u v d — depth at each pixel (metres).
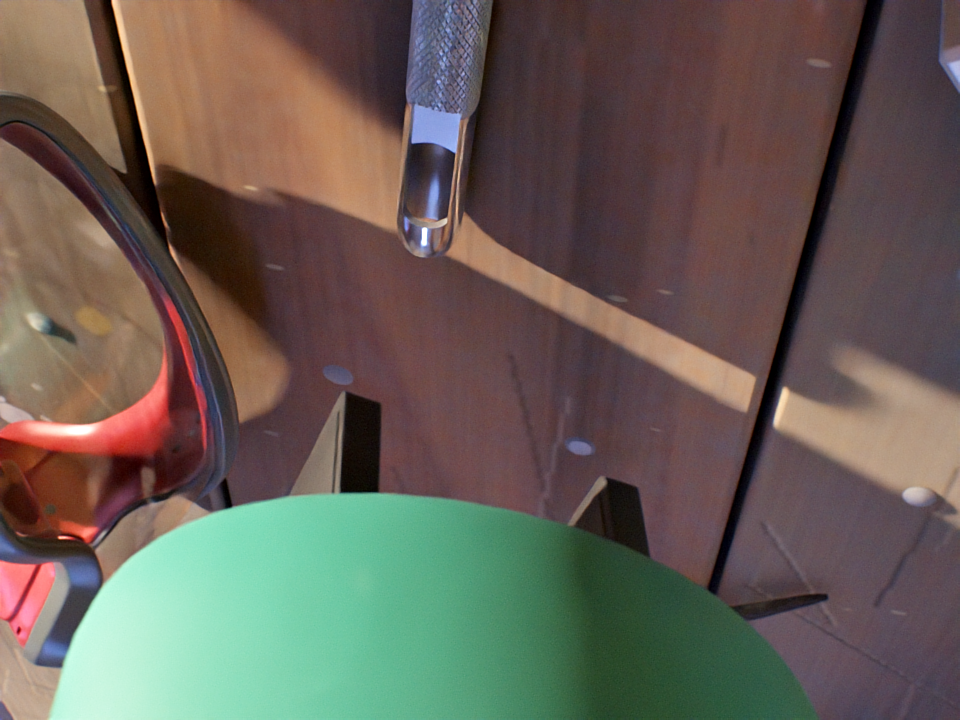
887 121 0.251
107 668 0.114
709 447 0.342
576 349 0.326
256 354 0.361
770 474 0.344
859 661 0.404
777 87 0.252
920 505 0.336
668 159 0.273
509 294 0.317
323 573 0.115
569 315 0.317
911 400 0.309
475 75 0.255
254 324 0.351
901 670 0.402
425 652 0.109
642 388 0.331
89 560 0.311
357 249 0.319
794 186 0.269
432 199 0.296
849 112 0.264
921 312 0.287
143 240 0.303
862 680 0.413
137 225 0.302
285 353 0.358
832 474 0.338
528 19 0.255
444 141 0.271
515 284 0.314
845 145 0.261
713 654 0.121
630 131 0.270
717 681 0.118
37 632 0.325
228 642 0.111
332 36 0.271
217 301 0.348
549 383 0.339
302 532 0.120
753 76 0.251
